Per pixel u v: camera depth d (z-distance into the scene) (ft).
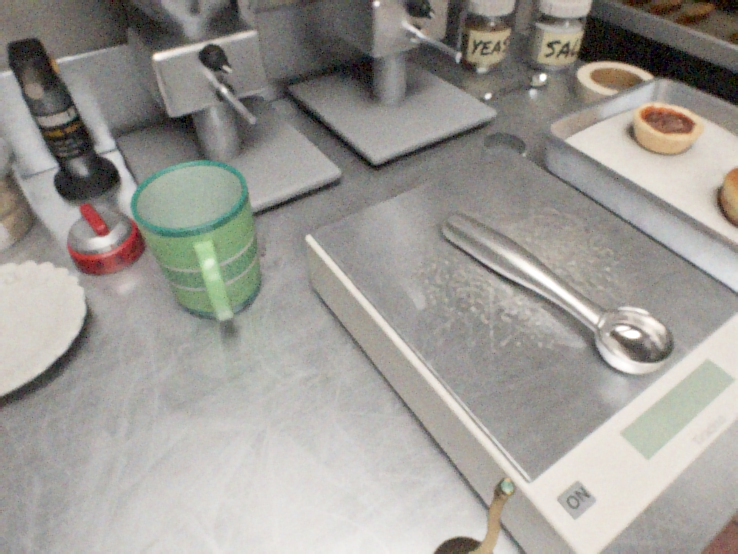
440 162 2.001
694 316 1.169
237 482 1.129
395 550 1.033
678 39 2.446
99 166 1.860
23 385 1.298
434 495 1.111
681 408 1.018
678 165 1.870
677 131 1.882
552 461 0.931
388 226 1.387
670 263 1.290
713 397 1.035
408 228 1.381
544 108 2.306
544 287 1.149
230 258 1.303
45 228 1.725
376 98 2.184
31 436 1.201
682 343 1.116
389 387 1.299
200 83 1.560
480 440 0.980
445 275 1.259
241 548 1.035
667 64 4.215
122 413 1.245
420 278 1.252
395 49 1.904
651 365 0.990
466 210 1.435
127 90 1.953
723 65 2.331
